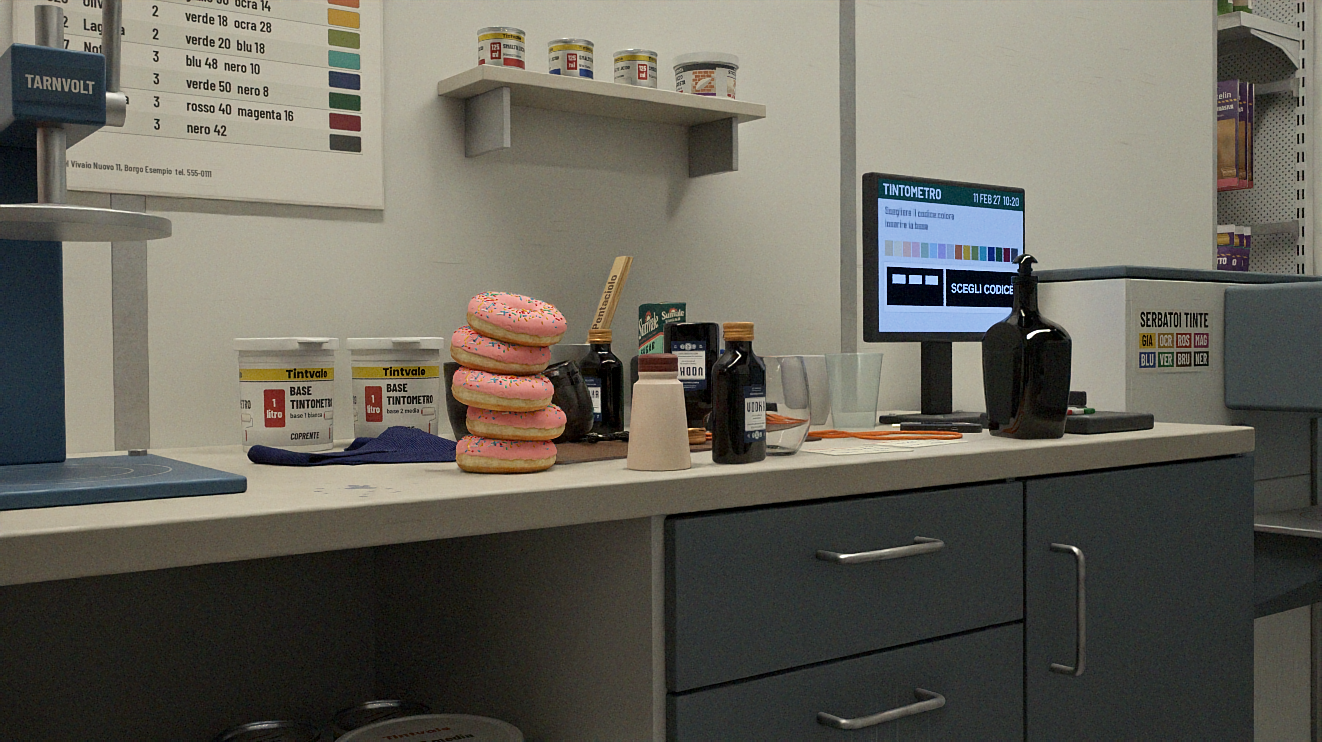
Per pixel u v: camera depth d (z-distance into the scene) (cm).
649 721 114.3
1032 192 247.1
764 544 119.0
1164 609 159.1
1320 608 225.4
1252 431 171.3
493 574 137.6
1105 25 260.8
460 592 144.0
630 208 189.7
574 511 106.2
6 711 138.2
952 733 135.2
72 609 142.1
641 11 190.6
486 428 115.7
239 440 155.1
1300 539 201.1
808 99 211.2
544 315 116.9
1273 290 199.8
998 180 240.9
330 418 144.9
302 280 159.6
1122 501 153.4
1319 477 224.7
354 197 163.0
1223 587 167.3
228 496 99.3
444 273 171.4
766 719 119.4
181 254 150.7
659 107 179.8
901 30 224.5
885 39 222.1
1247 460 170.6
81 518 86.9
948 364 188.8
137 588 146.2
